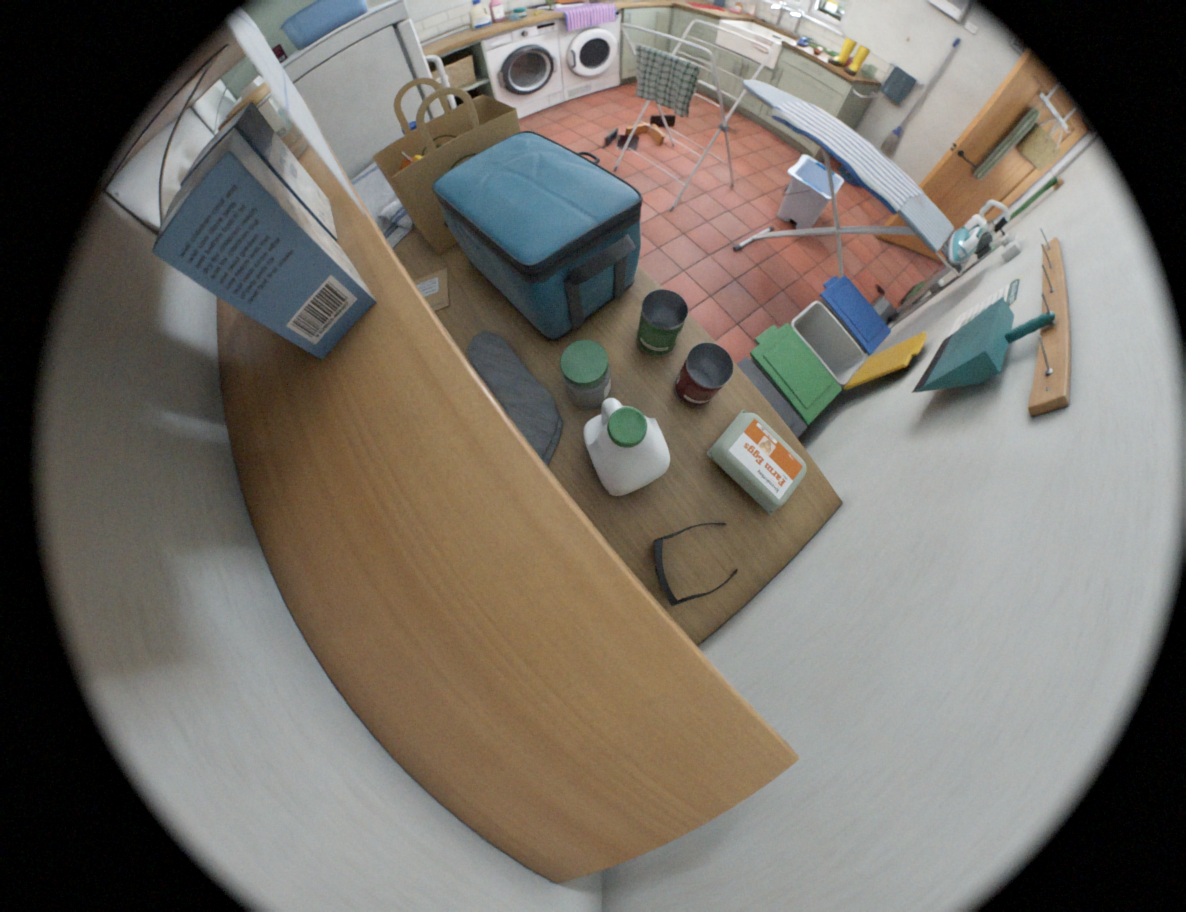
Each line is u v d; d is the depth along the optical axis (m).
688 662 0.176
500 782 0.160
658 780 0.162
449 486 0.190
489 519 0.188
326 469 0.191
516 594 0.182
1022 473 0.213
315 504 0.187
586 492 0.588
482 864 0.124
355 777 0.121
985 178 0.822
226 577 0.133
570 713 0.171
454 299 0.644
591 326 0.634
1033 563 0.143
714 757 0.165
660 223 1.706
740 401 0.614
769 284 1.654
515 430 0.196
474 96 1.591
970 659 0.148
